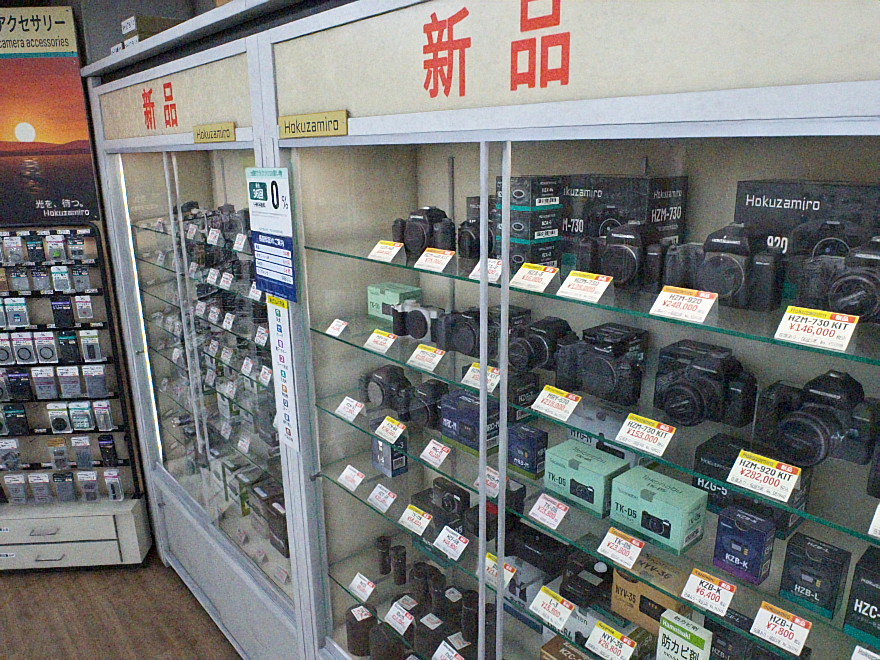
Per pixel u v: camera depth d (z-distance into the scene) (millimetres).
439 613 1605
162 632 2563
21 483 2767
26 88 2464
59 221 2584
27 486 2902
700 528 1036
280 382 1638
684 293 861
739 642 995
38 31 2413
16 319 2578
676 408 975
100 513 2809
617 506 1079
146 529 2988
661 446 910
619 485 1068
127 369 2896
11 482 2762
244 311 2142
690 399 954
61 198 2584
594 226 1171
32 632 2558
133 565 2962
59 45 2433
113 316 2737
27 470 2882
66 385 2669
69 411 2826
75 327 2695
